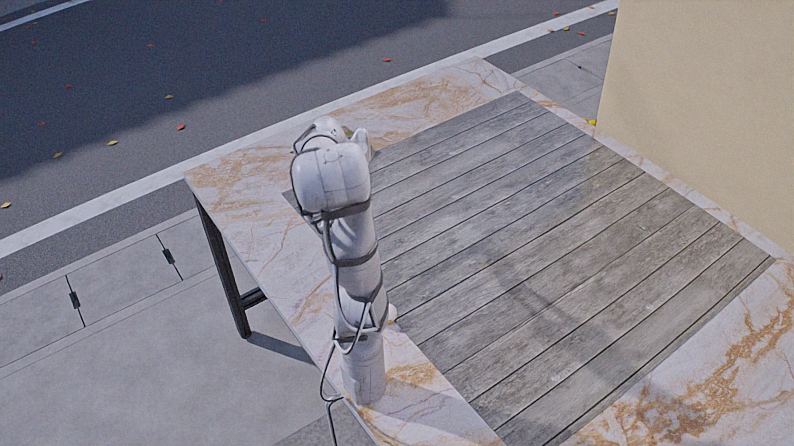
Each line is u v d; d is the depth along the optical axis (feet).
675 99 6.499
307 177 2.853
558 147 6.891
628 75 6.918
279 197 6.438
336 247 3.347
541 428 4.422
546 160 6.726
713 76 5.971
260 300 8.452
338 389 4.755
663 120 6.759
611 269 5.532
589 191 6.327
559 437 4.360
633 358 4.822
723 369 4.692
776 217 5.974
